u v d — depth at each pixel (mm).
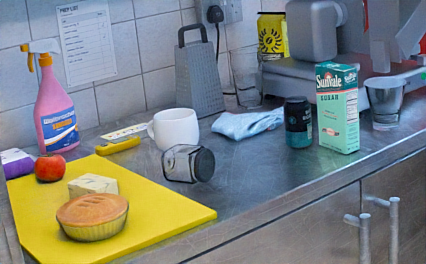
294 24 1688
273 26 1853
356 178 1287
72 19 1626
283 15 1855
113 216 1033
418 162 1415
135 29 1745
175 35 1825
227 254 1112
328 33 1657
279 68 1693
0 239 770
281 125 1545
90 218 1035
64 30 1619
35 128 1508
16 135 1593
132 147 1511
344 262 1315
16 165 1379
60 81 1641
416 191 1431
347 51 1695
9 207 838
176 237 1053
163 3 1782
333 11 1657
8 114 1571
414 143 1391
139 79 1781
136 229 1069
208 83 1665
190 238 1056
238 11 1898
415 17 1556
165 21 1797
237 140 1468
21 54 1563
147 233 1051
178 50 1647
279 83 1692
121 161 1428
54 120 1496
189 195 1211
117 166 1366
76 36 1642
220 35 1919
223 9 1864
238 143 1457
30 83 1592
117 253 1001
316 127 1502
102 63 1701
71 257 996
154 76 1808
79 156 1491
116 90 1744
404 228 1429
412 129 1414
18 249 855
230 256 1117
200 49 1638
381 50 1577
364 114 1555
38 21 1574
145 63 1783
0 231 769
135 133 1611
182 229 1067
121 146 1490
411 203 1428
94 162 1405
